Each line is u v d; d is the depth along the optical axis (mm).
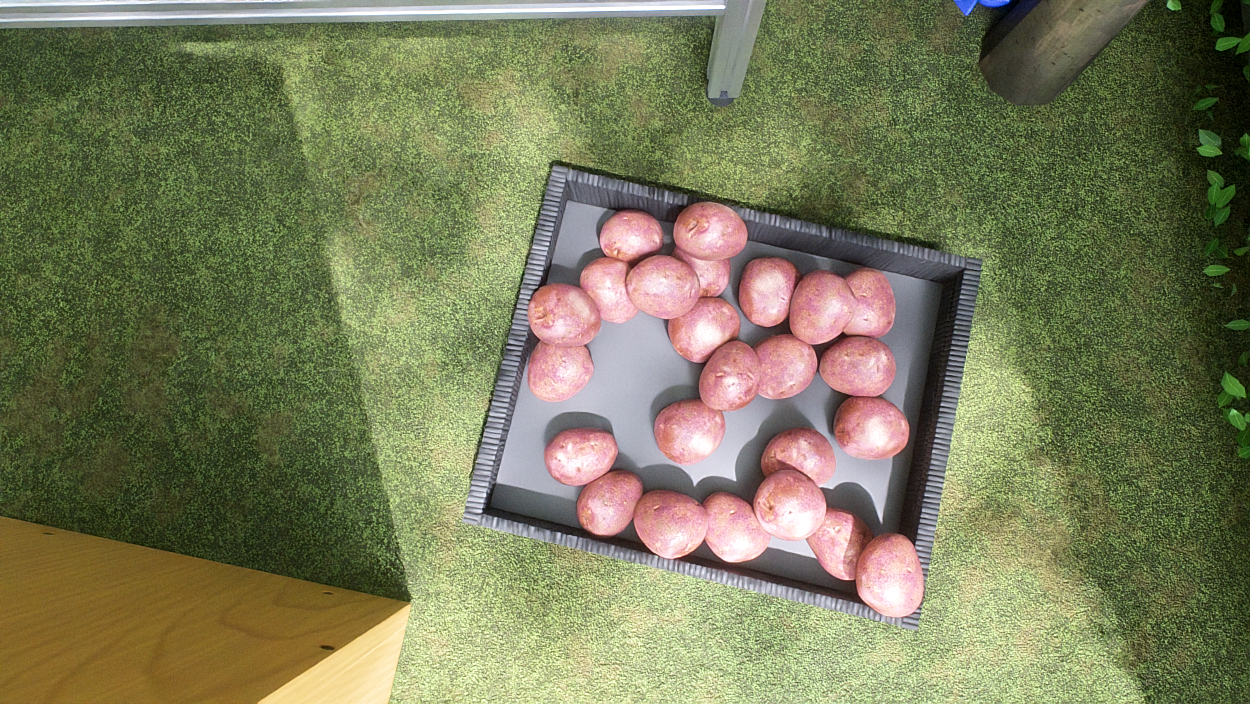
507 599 803
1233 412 769
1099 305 843
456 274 851
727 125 874
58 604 577
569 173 782
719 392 732
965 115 875
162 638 550
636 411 812
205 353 841
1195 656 794
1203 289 845
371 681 709
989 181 864
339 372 837
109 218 862
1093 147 869
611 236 773
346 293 849
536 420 811
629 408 812
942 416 747
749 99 879
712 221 720
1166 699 788
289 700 523
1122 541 809
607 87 881
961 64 883
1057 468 820
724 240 725
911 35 888
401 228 858
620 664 794
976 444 824
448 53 887
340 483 820
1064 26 760
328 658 583
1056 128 872
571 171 782
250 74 884
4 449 828
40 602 573
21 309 850
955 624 799
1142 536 810
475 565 808
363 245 856
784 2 894
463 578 806
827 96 879
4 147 873
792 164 868
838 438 778
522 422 811
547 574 807
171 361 840
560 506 799
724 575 728
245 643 575
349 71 884
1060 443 823
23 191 867
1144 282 846
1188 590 803
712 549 751
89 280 853
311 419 830
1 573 622
